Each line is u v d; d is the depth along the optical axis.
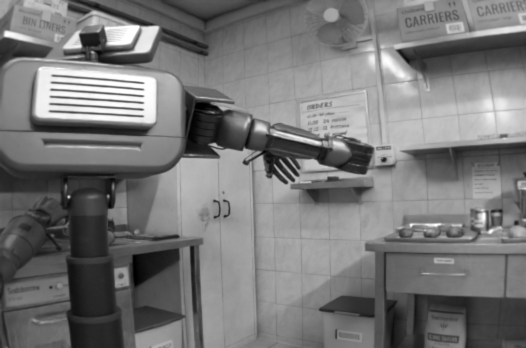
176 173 2.134
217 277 2.345
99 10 2.254
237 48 2.872
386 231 2.197
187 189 2.192
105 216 0.996
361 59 2.309
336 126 2.387
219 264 2.368
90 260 0.937
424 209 2.076
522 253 1.209
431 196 2.055
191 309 2.145
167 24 2.739
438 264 1.406
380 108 2.219
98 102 0.897
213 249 2.334
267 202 2.675
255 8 2.734
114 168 0.956
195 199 2.239
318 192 2.452
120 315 0.985
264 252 2.676
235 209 2.531
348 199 2.340
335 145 1.227
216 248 2.357
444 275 1.350
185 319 2.105
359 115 2.302
